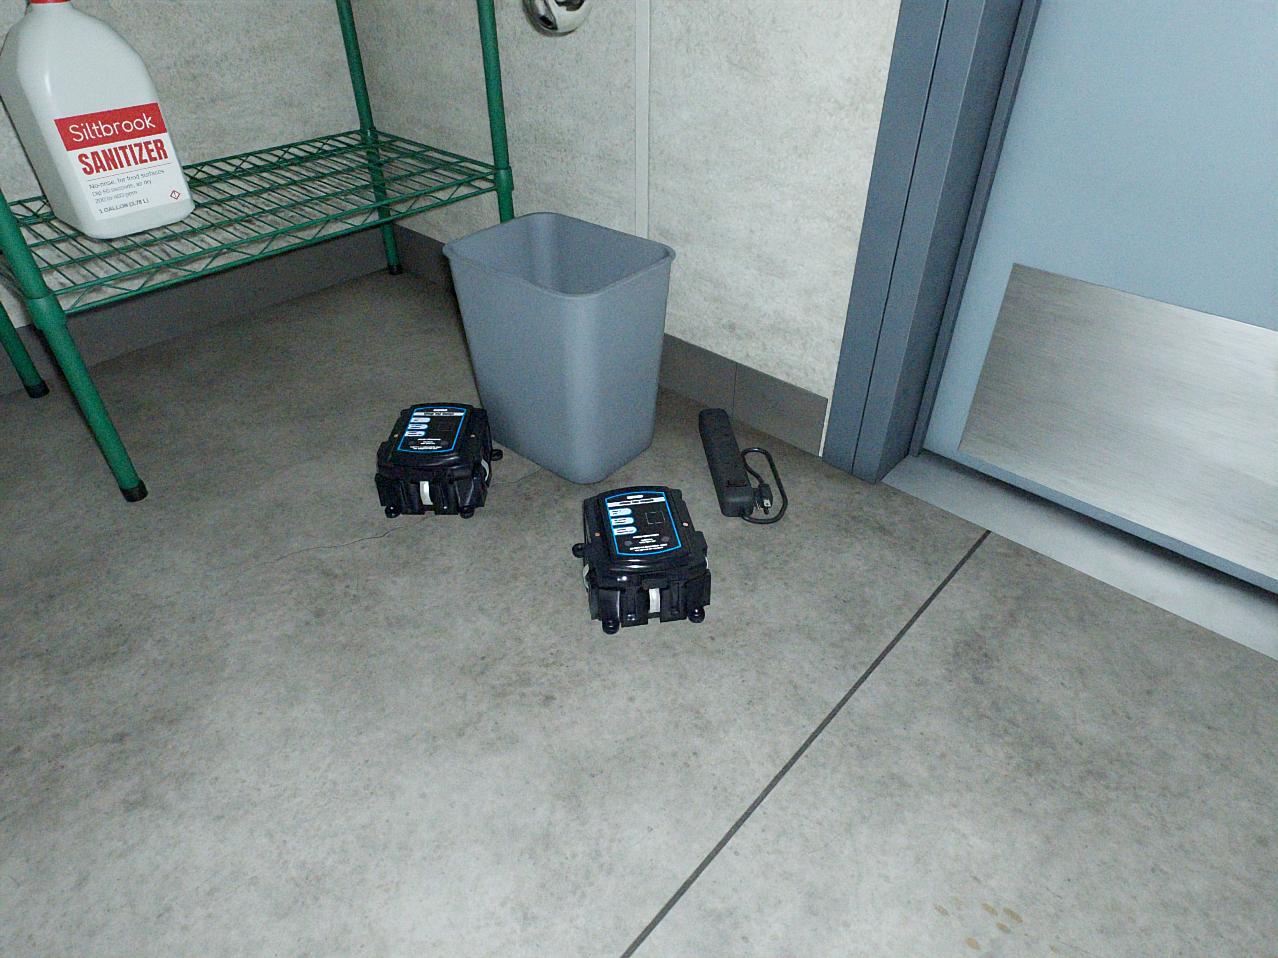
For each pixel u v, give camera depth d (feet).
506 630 2.980
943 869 2.259
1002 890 2.212
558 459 3.670
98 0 3.969
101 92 3.259
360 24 4.834
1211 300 2.779
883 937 2.113
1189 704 2.712
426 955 2.078
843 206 3.205
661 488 3.224
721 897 2.197
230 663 2.854
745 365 3.942
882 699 2.729
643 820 2.377
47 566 3.259
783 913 2.162
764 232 3.520
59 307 3.078
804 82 3.081
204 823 2.369
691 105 3.480
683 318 4.097
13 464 3.830
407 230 5.503
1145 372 3.024
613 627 2.960
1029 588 3.158
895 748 2.574
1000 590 3.149
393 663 2.854
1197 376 2.910
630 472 3.778
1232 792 2.450
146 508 3.561
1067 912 2.165
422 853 2.296
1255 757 2.548
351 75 4.904
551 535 3.414
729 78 3.294
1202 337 2.844
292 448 3.938
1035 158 2.954
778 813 2.395
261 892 2.207
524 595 3.127
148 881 2.232
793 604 3.088
